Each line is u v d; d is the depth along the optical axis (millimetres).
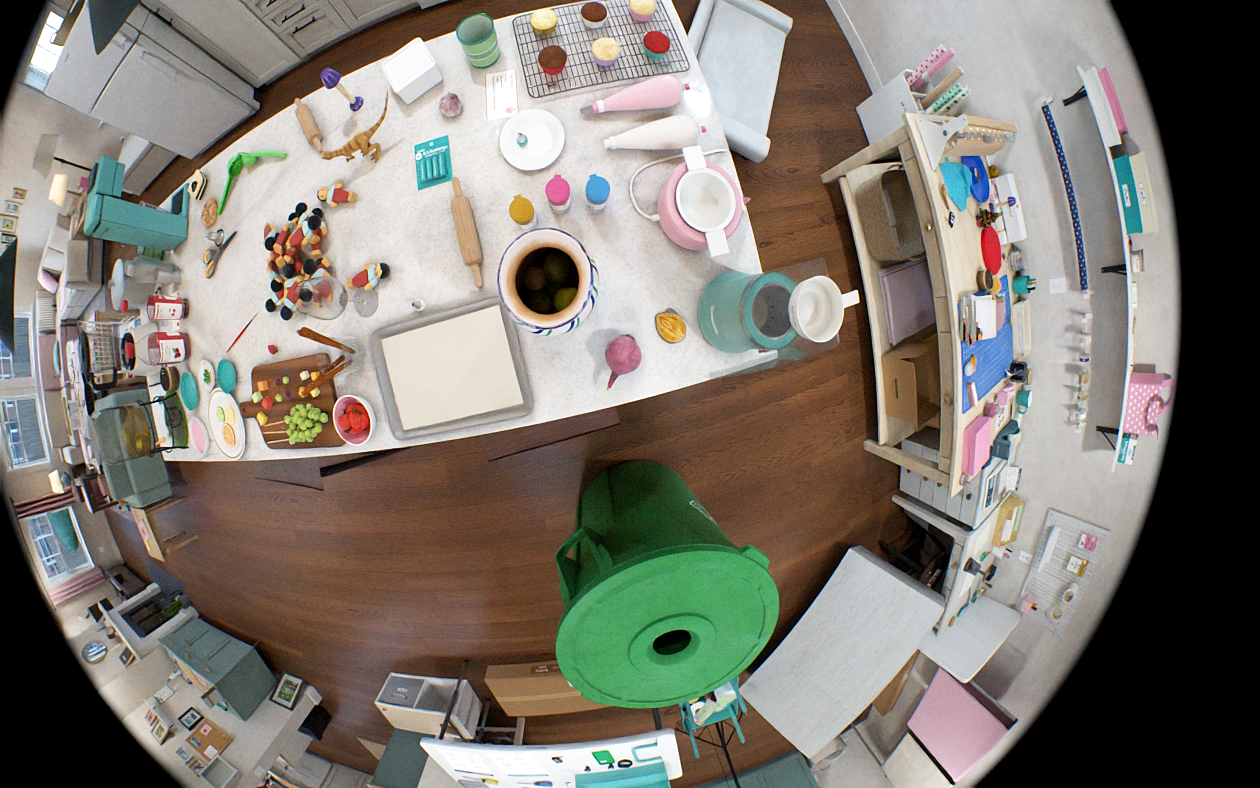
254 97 1669
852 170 1484
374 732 1575
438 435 775
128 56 563
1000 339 946
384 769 930
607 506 1264
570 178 793
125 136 1402
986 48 743
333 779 1207
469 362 775
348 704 1589
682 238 716
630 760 884
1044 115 517
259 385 739
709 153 789
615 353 714
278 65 1581
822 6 1765
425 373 774
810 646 1314
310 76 1750
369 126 800
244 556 1640
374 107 802
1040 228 750
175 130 1285
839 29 1758
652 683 802
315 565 1646
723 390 1684
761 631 803
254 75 1535
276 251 725
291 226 755
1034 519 656
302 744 1158
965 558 900
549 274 647
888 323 1534
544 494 1669
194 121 1351
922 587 1088
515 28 808
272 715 1047
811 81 1740
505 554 1657
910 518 1645
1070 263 573
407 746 1196
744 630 808
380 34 1755
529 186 793
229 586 1624
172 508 1643
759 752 1557
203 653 1069
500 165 794
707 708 1132
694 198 764
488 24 722
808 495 1662
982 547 899
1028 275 854
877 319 1543
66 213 1042
